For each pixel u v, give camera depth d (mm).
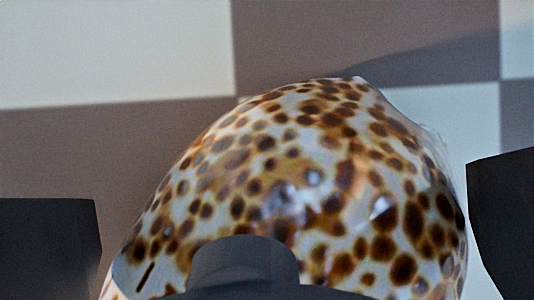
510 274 169
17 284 159
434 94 209
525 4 209
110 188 204
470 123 211
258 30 203
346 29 205
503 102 211
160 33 201
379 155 181
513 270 167
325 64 206
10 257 157
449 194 189
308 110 187
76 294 181
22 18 198
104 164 203
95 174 203
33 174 201
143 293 183
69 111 201
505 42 210
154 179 204
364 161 178
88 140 202
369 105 193
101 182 203
